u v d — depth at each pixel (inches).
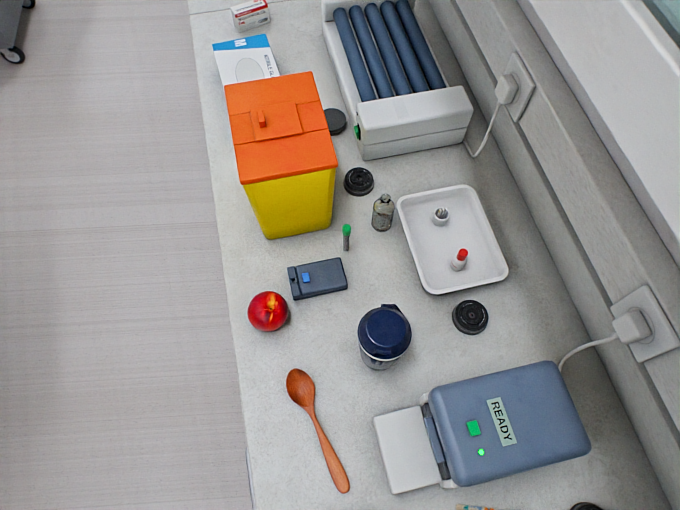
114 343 67.46
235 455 61.00
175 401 63.95
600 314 29.98
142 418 62.95
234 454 61.05
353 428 29.04
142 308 69.82
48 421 62.71
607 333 29.68
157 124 85.43
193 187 79.41
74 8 99.28
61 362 66.20
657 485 27.73
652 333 23.67
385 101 35.70
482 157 38.33
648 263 24.09
